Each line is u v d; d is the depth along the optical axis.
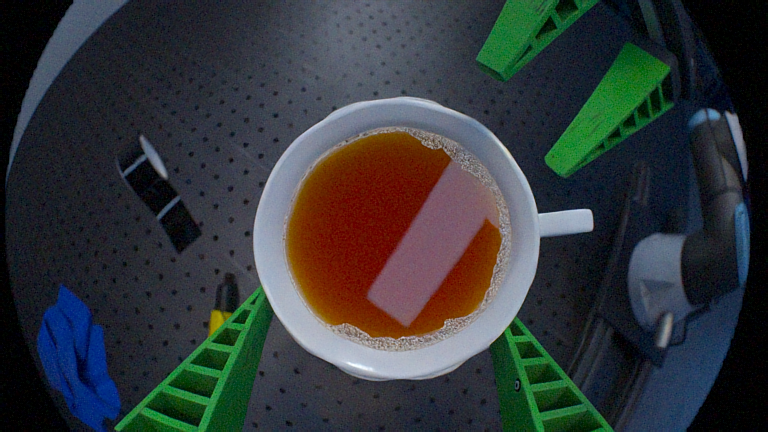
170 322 0.294
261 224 0.128
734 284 0.154
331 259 0.133
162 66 0.395
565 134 0.133
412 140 0.132
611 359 0.329
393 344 0.126
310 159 0.135
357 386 0.299
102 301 0.285
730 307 1.387
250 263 0.326
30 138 0.328
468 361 0.317
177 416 0.083
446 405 0.300
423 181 0.130
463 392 0.314
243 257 0.327
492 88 0.436
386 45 0.440
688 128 0.264
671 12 0.071
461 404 0.302
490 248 0.124
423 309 0.125
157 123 0.364
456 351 0.114
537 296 0.347
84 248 0.300
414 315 0.126
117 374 0.261
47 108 0.353
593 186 0.406
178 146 0.359
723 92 1.586
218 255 0.324
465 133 0.122
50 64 0.327
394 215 0.131
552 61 0.482
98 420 0.222
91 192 0.323
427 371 0.112
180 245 0.321
